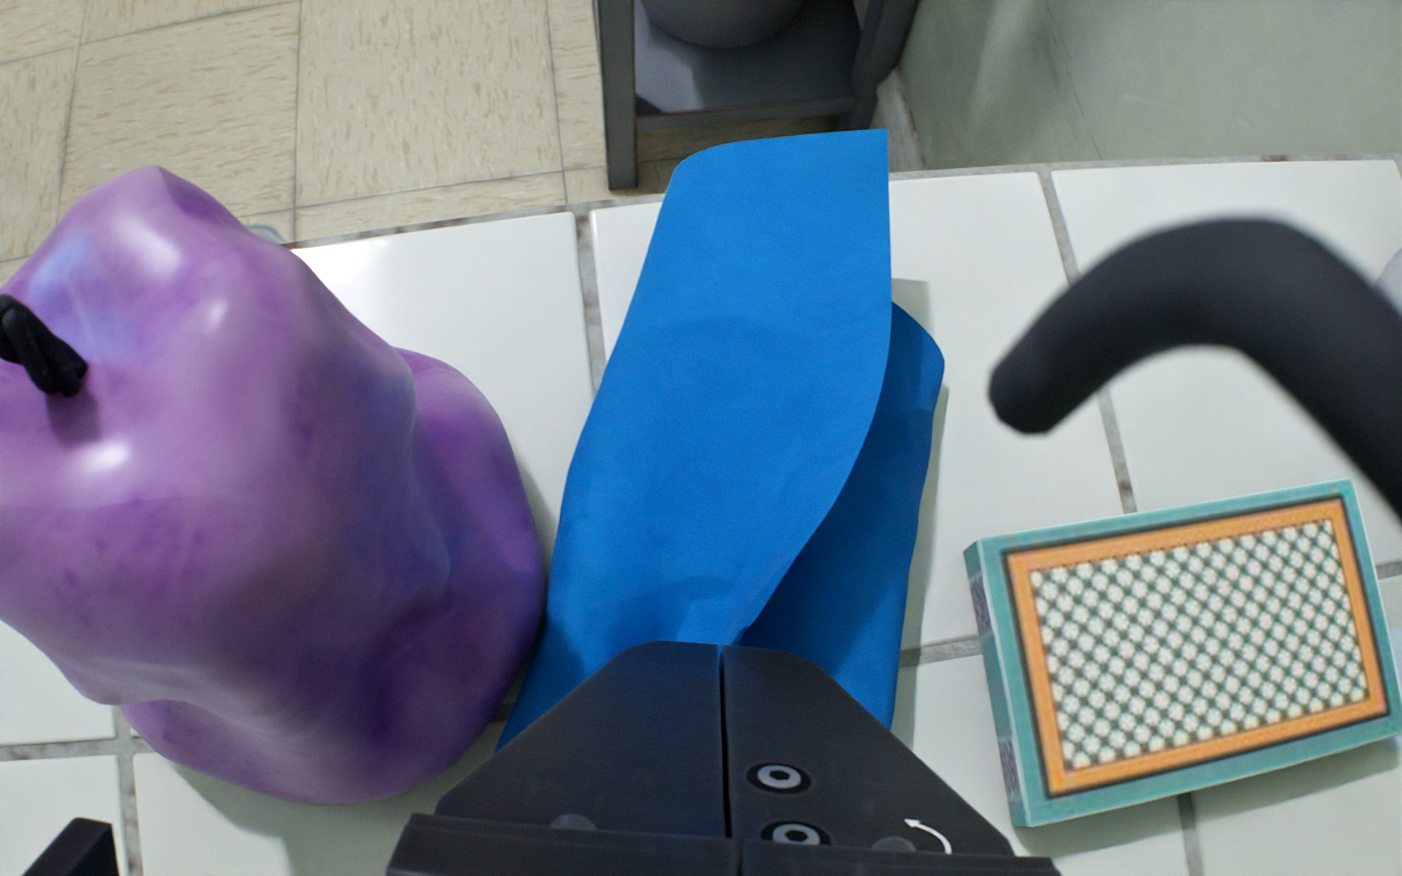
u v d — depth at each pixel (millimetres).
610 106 1107
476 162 1274
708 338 228
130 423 131
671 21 1138
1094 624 227
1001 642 226
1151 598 229
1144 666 225
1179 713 222
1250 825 229
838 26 1178
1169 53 580
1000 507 248
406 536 174
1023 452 251
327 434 143
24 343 120
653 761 150
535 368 252
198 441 131
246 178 1261
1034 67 772
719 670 194
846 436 210
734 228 233
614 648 220
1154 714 222
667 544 226
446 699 206
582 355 253
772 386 224
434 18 1329
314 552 140
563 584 224
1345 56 426
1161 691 224
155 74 1300
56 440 129
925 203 267
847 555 222
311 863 222
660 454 228
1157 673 225
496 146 1280
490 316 255
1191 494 250
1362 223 272
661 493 227
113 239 138
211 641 136
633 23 984
